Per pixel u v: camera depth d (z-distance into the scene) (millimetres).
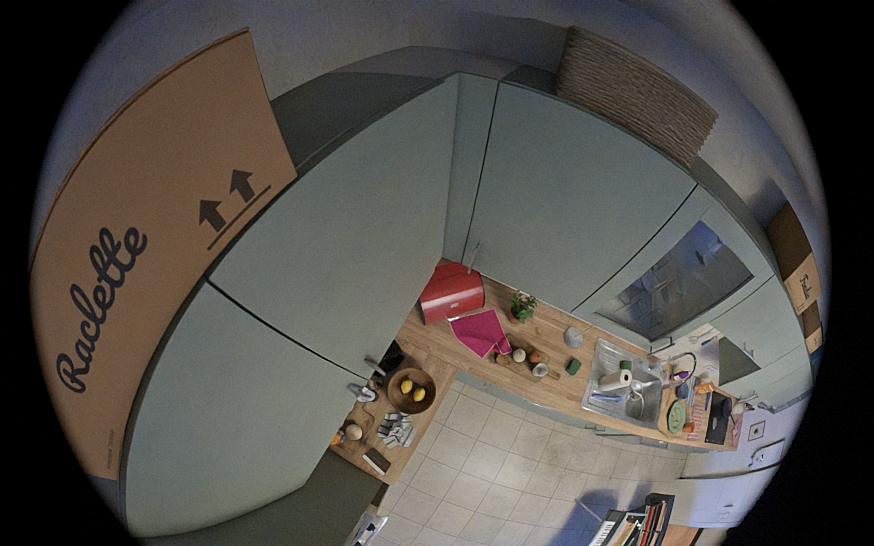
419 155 439
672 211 383
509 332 1413
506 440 1786
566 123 404
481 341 1369
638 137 341
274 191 199
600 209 512
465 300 1399
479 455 1721
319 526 374
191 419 150
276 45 302
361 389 733
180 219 119
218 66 86
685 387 1055
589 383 1221
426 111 380
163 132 76
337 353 469
